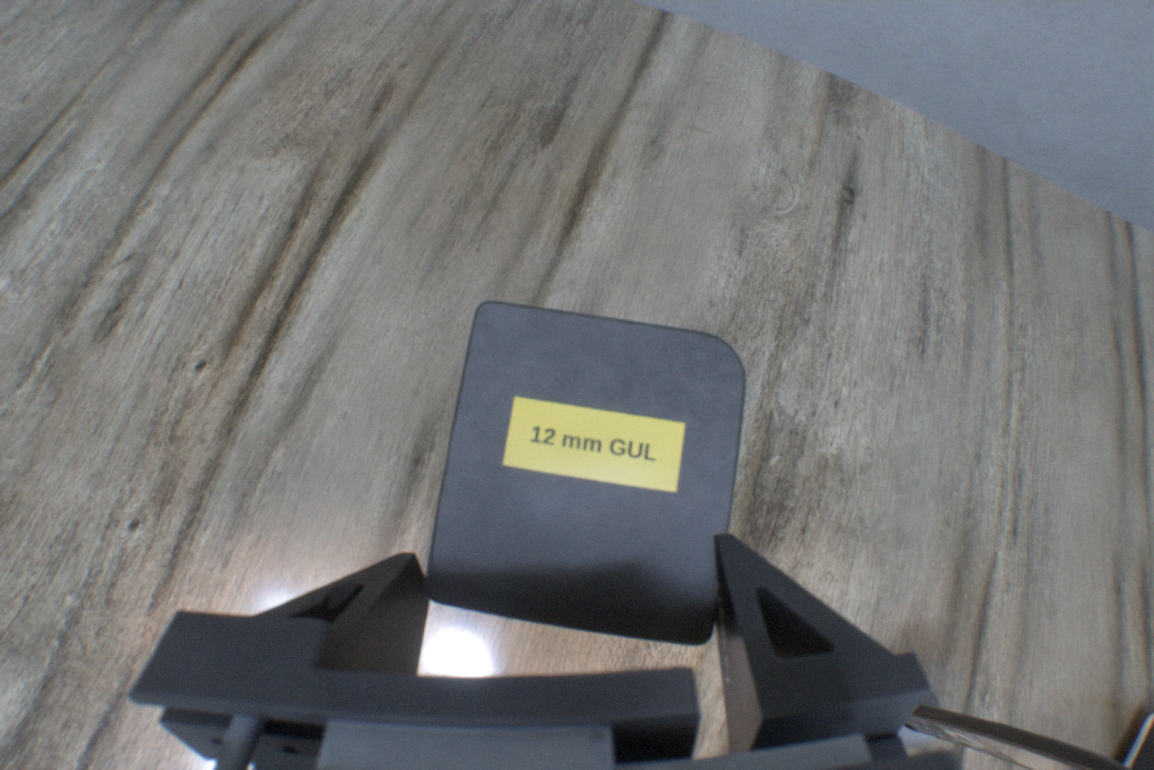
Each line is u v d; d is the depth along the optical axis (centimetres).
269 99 40.8
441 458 33.5
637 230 39.6
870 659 9.1
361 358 35.0
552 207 39.6
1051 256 43.8
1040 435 37.9
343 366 34.7
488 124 41.5
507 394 13.2
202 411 32.8
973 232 43.3
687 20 47.6
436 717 6.7
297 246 37.0
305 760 6.8
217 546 30.4
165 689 6.9
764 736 8.9
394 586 11.1
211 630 7.9
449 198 39.1
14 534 28.9
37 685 26.5
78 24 42.3
